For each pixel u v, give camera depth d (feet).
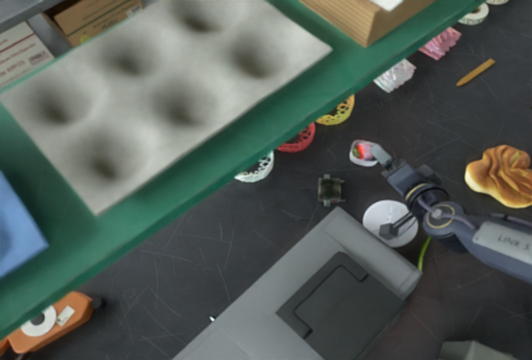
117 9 6.573
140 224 1.312
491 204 2.961
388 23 1.529
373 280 2.277
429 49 3.513
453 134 3.218
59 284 1.246
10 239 1.302
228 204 3.078
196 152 1.412
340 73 1.517
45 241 1.203
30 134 1.362
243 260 2.893
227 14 1.642
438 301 2.704
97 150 1.387
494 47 3.550
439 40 3.428
